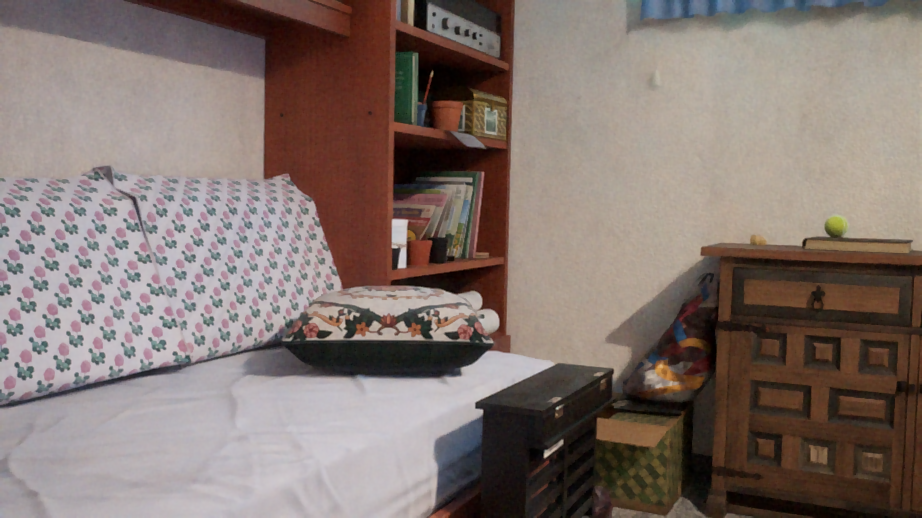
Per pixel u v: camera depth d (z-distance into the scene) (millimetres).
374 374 1896
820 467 2456
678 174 2924
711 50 2860
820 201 2741
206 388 1722
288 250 2296
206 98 2335
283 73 2514
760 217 2820
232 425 1448
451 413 1658
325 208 2475
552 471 1644
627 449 2600
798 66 2750
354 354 1813
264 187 2383
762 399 2508
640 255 2991
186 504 1079
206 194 2126
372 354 1816
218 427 1438
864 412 2396
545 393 1622
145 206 1924
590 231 3062
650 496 2577
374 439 1410
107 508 1053
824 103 2723
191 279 1968
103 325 1685
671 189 2936
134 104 2114
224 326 2002
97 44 2008
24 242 1611
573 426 1625
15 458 1226
